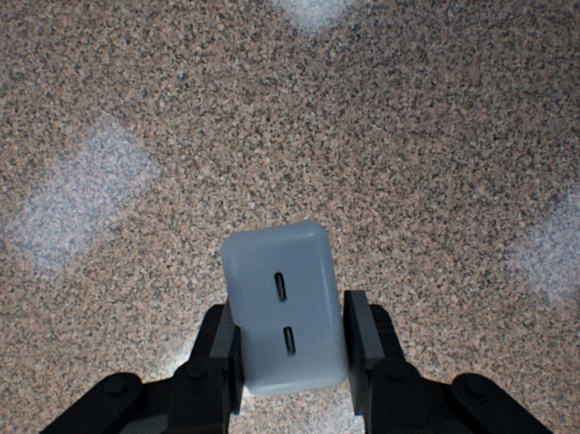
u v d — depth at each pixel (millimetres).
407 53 407
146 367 436
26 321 437
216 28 411
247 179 420
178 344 433
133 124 419
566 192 411
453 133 411
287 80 412
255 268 109
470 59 405
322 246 110
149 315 432
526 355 424
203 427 71
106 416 77
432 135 412
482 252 418
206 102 416
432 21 404
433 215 417
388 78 409
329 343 108
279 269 109
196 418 78
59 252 431
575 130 406
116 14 412
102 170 423
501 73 405
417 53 407
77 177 425
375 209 418
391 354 104
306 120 414
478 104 408
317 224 112
